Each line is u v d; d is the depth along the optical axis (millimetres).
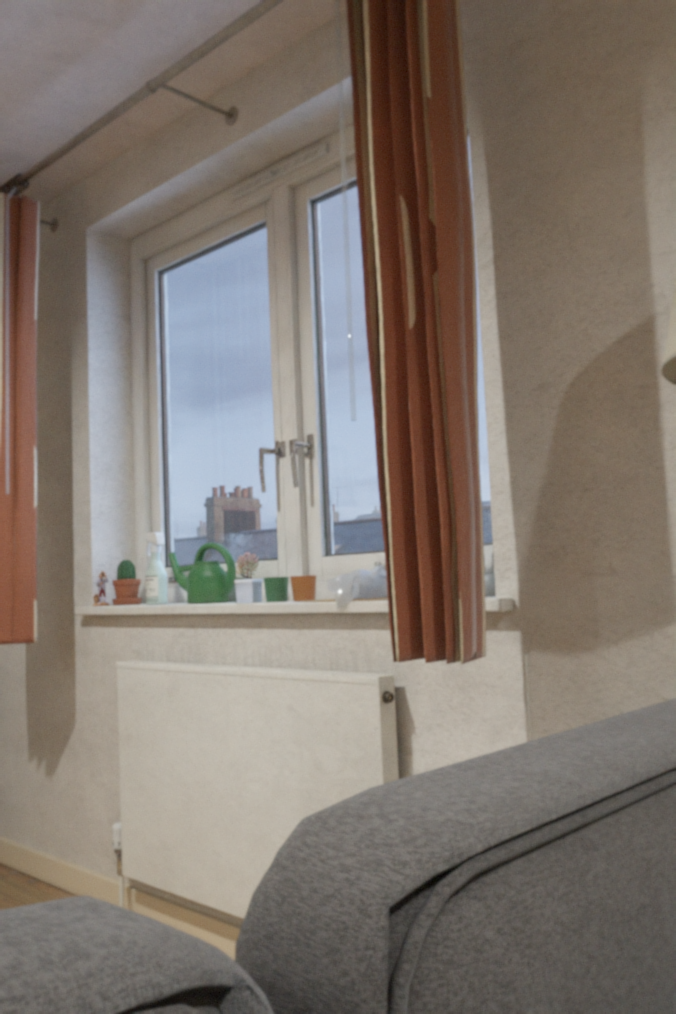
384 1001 283
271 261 2548
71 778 2863
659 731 475
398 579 1530
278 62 2272
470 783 372
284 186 2481
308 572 2403
